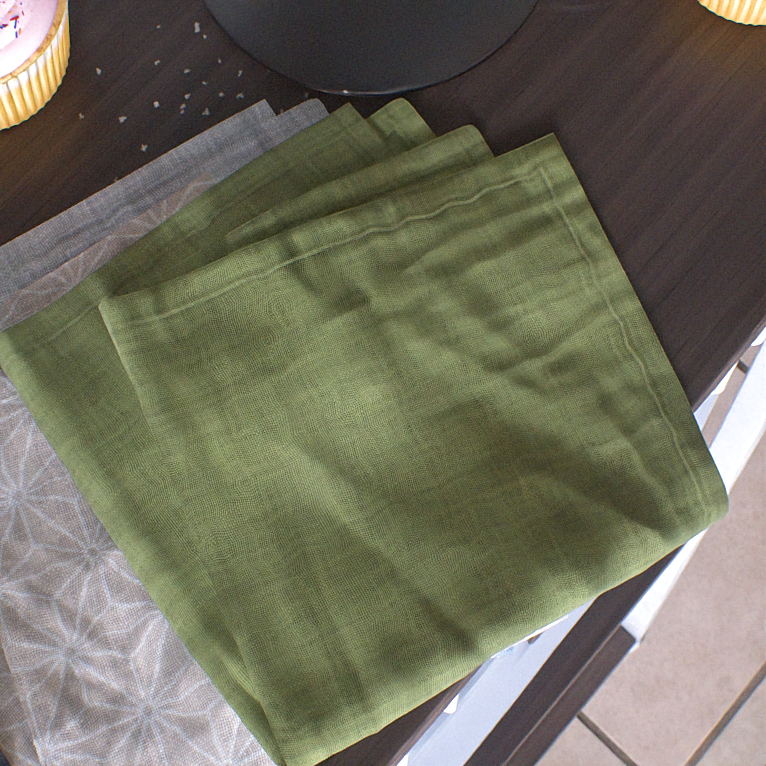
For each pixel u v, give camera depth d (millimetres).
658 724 1293
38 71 505
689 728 1292
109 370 477
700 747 1289
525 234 504
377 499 460
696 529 476
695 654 1312
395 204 501
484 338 488
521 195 509
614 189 513
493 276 497
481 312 492
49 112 524
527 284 497
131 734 442
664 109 523
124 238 497
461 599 447
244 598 449
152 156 518
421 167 511
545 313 494
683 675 1306
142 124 522
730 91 525
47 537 462
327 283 484
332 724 433
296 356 475
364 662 441
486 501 462
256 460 465
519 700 929
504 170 512
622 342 493
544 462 473
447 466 466
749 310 499
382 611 447
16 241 503
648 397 487
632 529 467
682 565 1091
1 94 501
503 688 789
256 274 484
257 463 465
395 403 472
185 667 449
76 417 470
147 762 440
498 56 530
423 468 465
